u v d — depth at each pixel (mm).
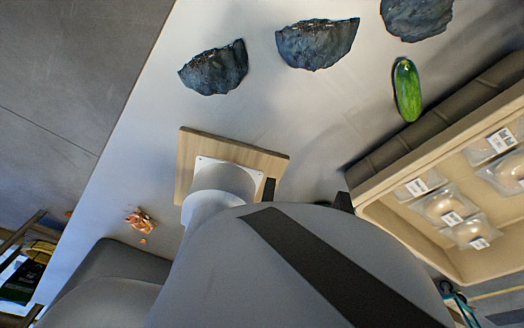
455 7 266
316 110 355
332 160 416
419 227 509
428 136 313
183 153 399
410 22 254
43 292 877
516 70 266
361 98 340
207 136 379
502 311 2923
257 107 356
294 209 57
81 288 220
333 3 268
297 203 61
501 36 283
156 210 529
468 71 310
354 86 329
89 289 220
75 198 1838
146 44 1091
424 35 269
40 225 1887
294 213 55
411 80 292
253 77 327
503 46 289
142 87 343
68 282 517
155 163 437
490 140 304
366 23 280
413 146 324
